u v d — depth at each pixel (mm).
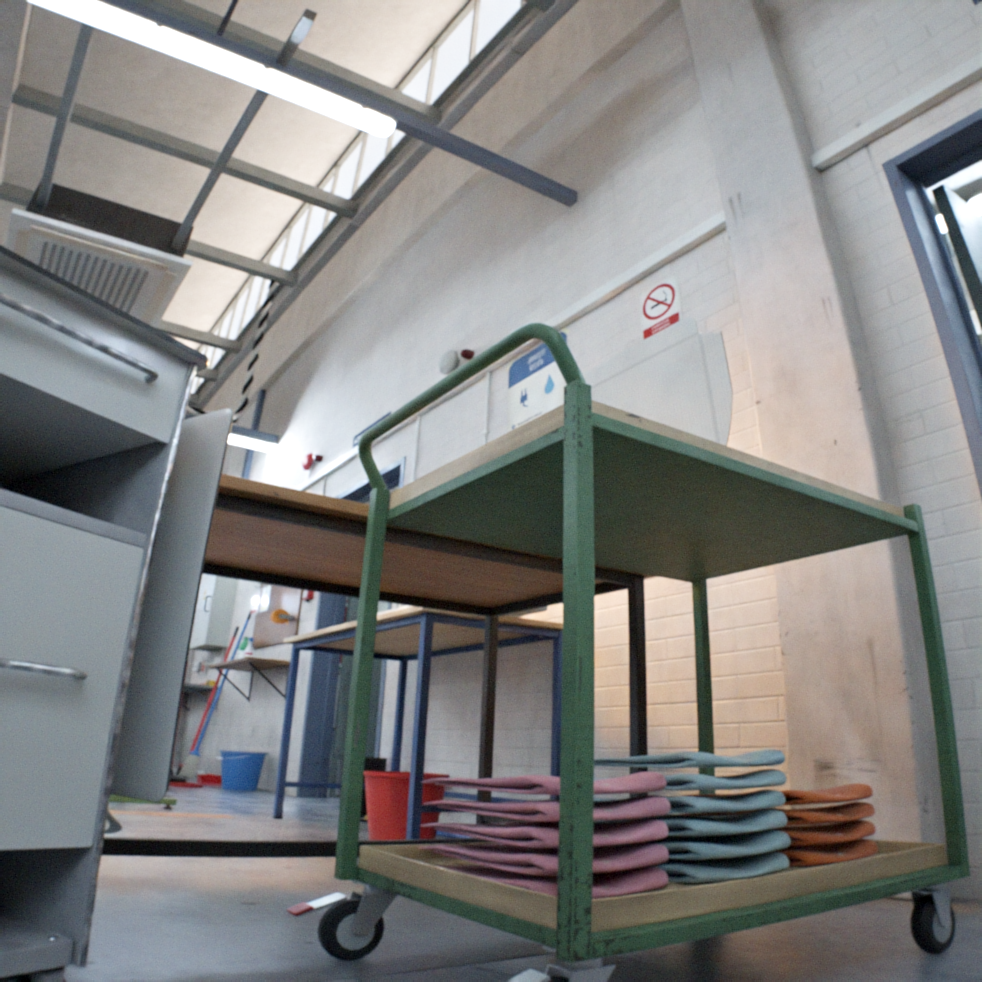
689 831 978
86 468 989
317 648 3318
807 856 1069
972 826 1455
